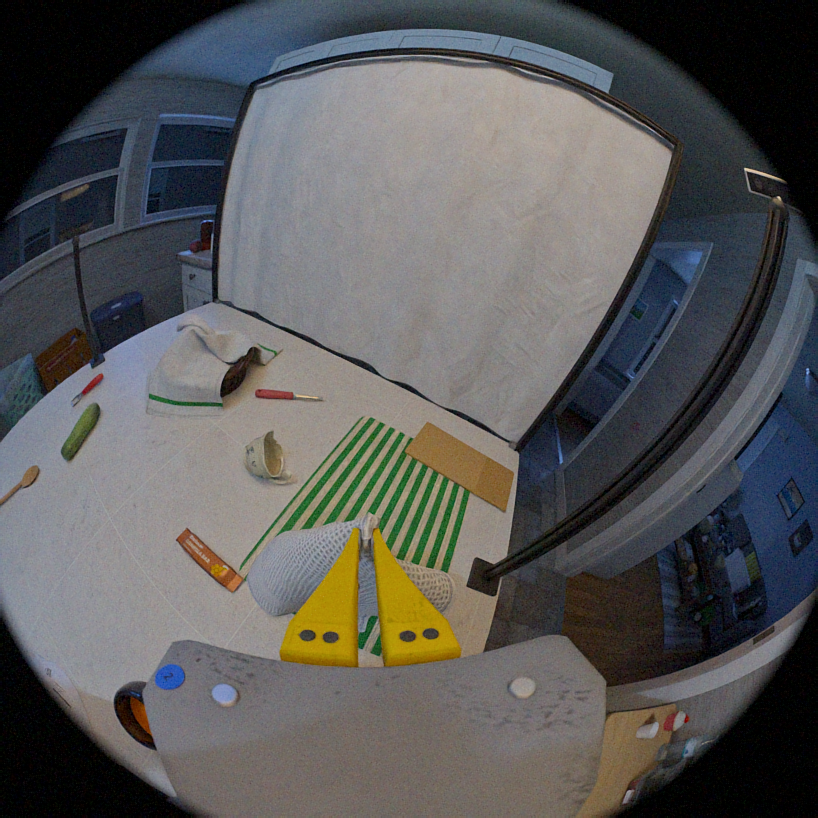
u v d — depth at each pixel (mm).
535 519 1487
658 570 1337
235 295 817
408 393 743
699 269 656
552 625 960
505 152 327
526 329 549
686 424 138
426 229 494
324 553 170
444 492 522
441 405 738
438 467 560
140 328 1133
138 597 182
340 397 646
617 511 1009
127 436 347
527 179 345
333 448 526
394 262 584
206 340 458
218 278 796
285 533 304
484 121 284
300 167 469
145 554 235
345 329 736
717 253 473
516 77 168
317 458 496
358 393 678
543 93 178
